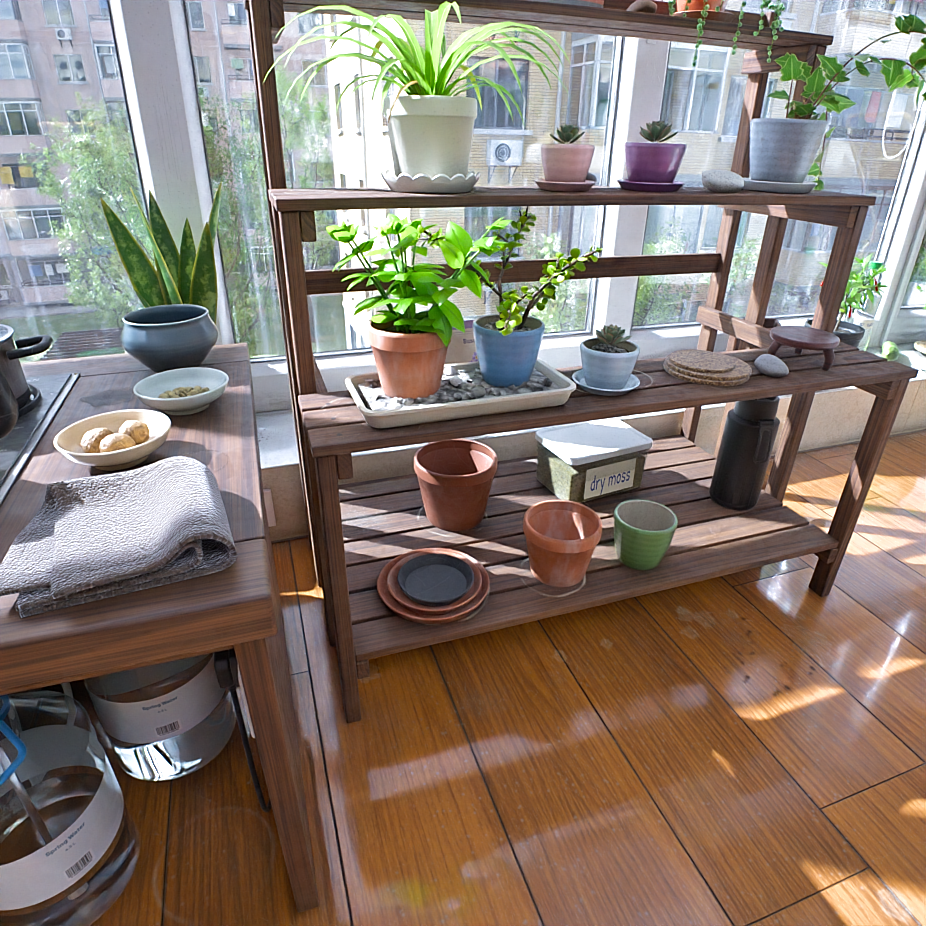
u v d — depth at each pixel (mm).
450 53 737
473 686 961
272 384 1426
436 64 721
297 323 769
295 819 588
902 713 916
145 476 504
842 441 1748
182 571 431
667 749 863
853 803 788
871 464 1019
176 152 1157
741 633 1071
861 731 888
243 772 821
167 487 485
